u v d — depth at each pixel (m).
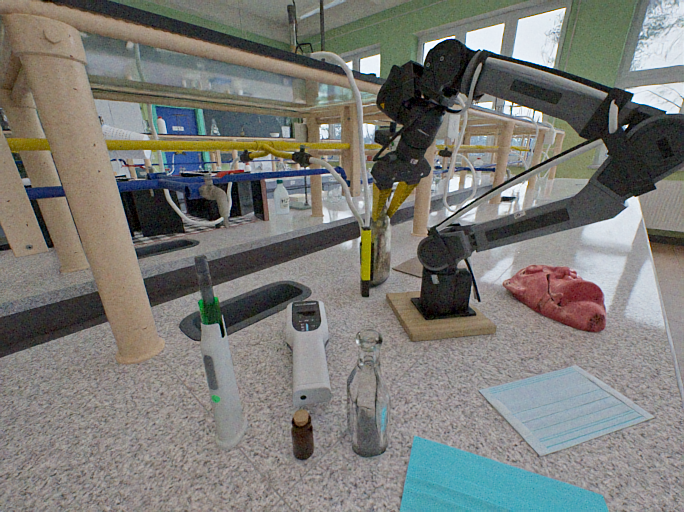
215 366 0.293
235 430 0.331
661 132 0.302
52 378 0.431
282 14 6.261
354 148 1.131
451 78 0.421
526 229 0.421
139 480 0.296
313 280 0.749
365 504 0.274
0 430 0.351
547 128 2.350
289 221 1.377
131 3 4.947
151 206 1.116
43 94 0.333
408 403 0.383
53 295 0.709
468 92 0.426
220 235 1.157
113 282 0.418
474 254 0.923
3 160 0.497
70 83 0.341
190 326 0.551
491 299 0.646
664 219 3.783
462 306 0.562
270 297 0.712
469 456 0.315
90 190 0.376
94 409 0.378
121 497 0.282
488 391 0.398
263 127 7.204
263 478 0.297
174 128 5.872
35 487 0.291
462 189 2.469
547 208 0.401
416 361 0.459
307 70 0.584
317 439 0.336
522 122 1.786
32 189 0.547
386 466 0.307
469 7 4.629
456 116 0.955
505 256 0.903
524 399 0.386
